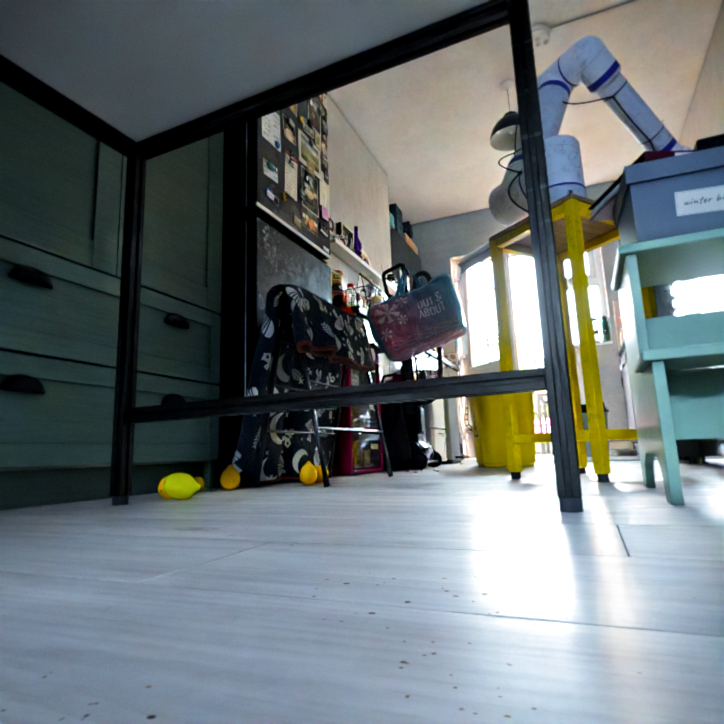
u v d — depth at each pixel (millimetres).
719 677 208
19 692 217
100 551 553
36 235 1199
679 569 385
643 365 859
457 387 841
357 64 1018
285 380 1713
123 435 1152
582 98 3641
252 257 1848
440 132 3973
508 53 3201
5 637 287
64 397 1230
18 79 1018
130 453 1164
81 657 253
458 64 3278
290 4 906
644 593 327
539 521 659
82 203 1333
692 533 534
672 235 995
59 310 1242
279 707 196
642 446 1077
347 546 530
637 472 1682
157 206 1582
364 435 2748
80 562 496
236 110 1156
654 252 986
